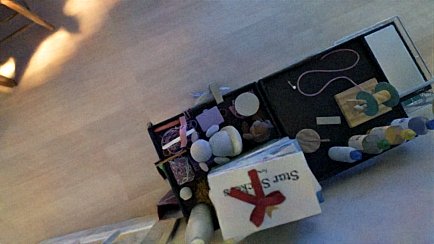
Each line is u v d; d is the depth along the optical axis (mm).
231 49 1650
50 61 1645
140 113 1600
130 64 1640
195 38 1661
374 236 452
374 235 455
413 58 1056
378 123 801
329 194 721
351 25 1668
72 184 1546
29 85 1625
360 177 744
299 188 473
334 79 816
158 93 1615
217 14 1681
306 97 812
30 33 1669
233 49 1650
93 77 1630
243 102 741
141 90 1618
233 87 1619
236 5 1688
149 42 1658
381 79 818
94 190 1541
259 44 1654
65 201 1534
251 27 1669
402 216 473
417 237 403
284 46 1651
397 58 1055
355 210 570
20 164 1563
